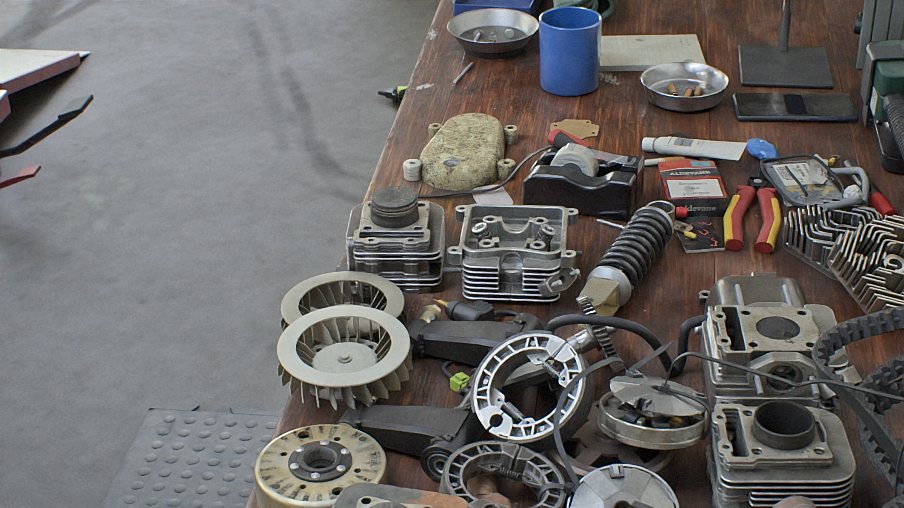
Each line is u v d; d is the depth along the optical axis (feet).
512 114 6.295
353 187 12.086
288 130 13.023
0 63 13.840
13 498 8.808
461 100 6.427
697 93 6.348
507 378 4.381
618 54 6.747
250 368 9.911
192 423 9.376
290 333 4.561
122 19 15.361
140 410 9.533
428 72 6.691
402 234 5.052
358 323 4.633
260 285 10.813
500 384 4.318
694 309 4.966
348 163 12.455
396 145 6.065
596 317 4.470
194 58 14.442
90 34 15.027
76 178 12.323
